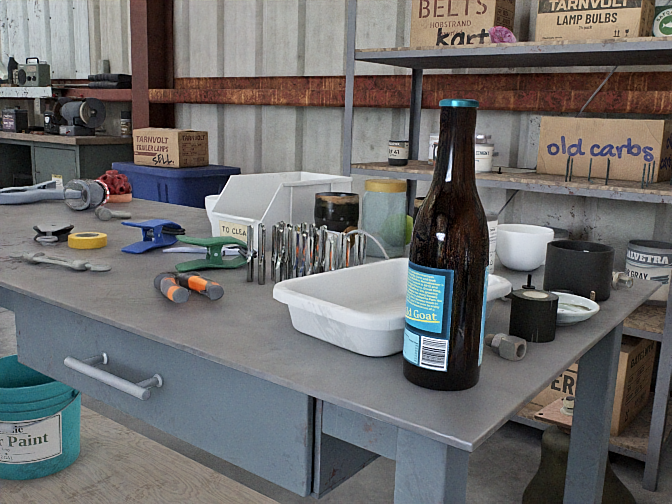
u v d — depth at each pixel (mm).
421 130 3102
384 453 602
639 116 2529
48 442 1546
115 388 827
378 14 3155
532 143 2792
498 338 682
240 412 691
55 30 4783
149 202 1725
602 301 903
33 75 4578
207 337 708
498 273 1049
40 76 4564
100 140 4049
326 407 637
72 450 1615
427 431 516
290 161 3614
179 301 784
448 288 565
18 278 924
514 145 2857
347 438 627
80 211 1539
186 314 785
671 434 2122
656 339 1916
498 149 2886
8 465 1531
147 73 3927
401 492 590
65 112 4166
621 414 2054
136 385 737
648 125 2093
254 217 1310
